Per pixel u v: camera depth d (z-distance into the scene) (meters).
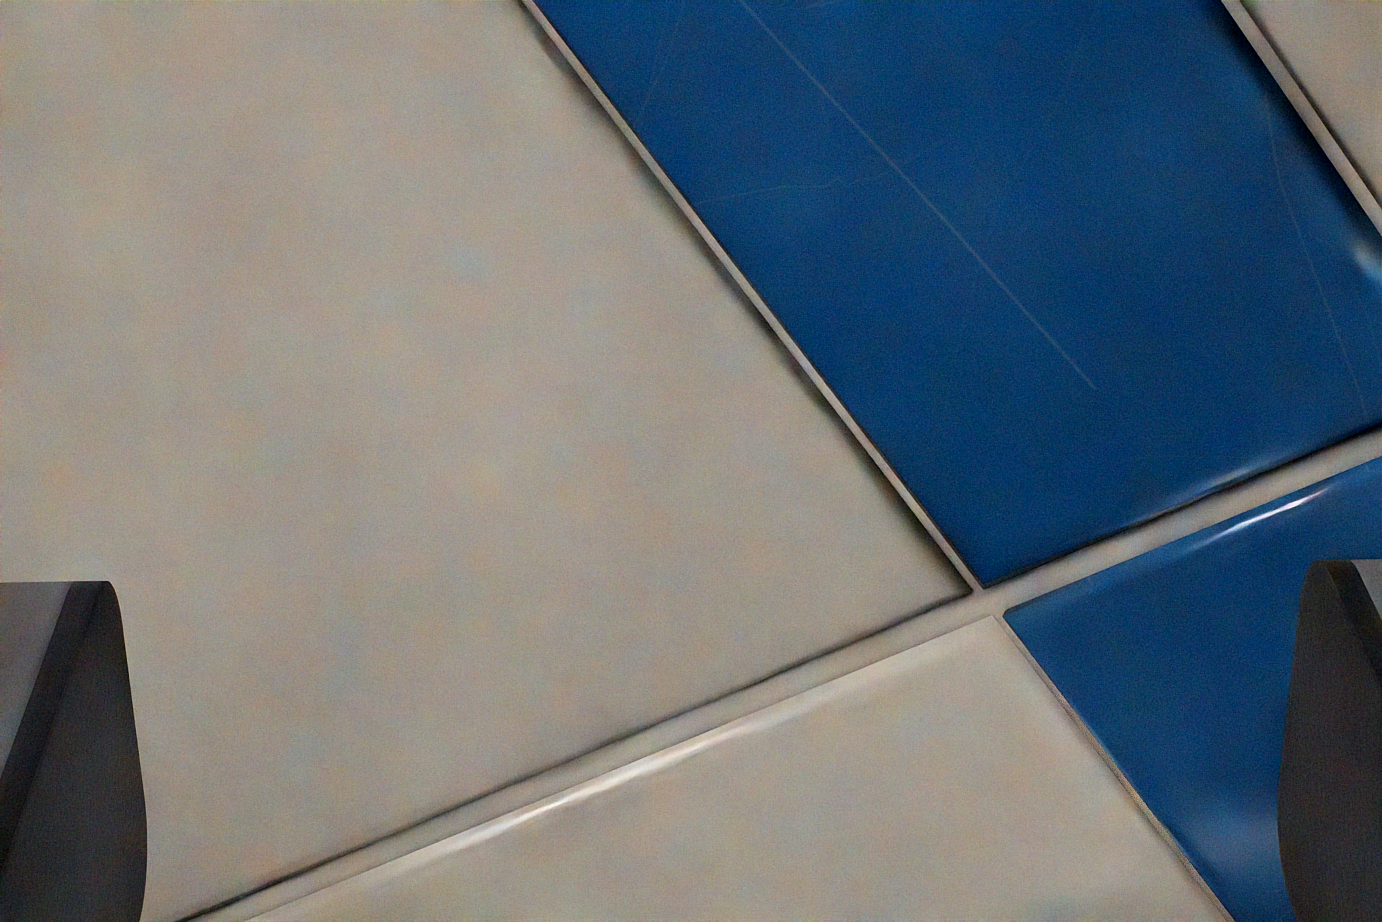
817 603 0.241
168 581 0.272
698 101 0.215
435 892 0.283
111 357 0.257
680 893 0.268
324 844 0.286
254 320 0.247
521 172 0.226
